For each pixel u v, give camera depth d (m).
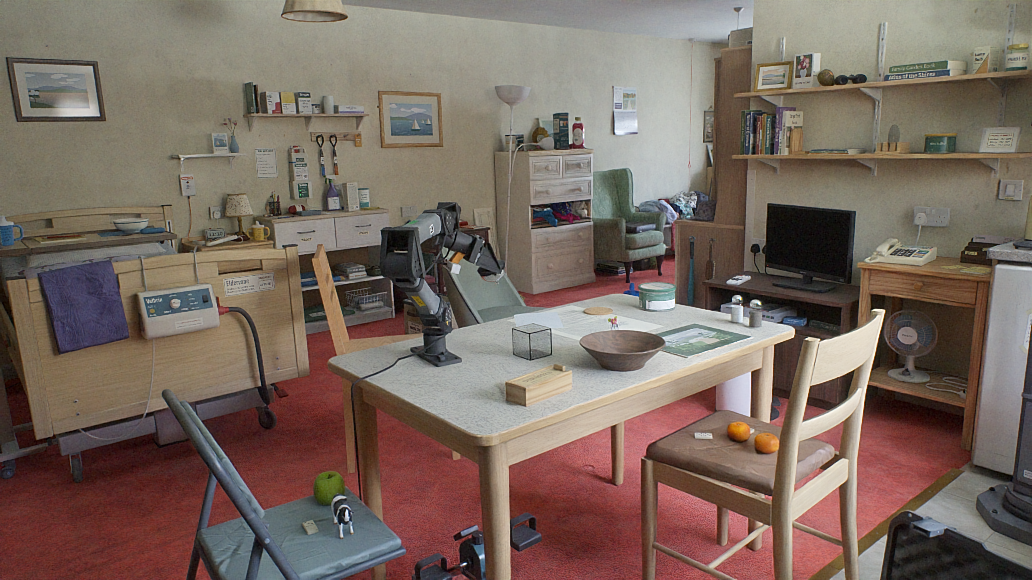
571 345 2.033
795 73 3.542
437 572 1.963
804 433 1.680
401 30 5.632
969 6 3.052
